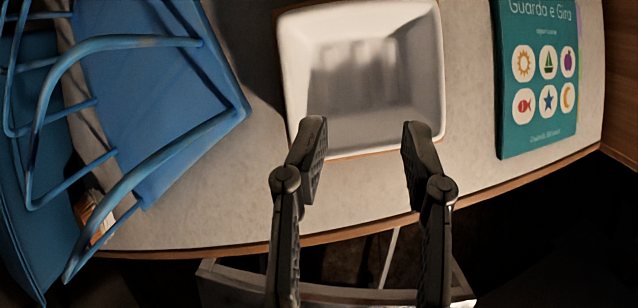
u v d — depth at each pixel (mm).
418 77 167
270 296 53
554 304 857
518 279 1141
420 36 155
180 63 169
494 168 225
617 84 183
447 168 222
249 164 214
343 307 378
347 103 181
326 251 1176
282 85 150
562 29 172
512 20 173
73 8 134
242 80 194
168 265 1202
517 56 183
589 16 171
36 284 89
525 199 1160
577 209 1242
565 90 192
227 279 369
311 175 87
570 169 1130
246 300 370
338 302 378
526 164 226
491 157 221
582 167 1135
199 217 229
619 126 190
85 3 137
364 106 179
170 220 230
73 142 197
